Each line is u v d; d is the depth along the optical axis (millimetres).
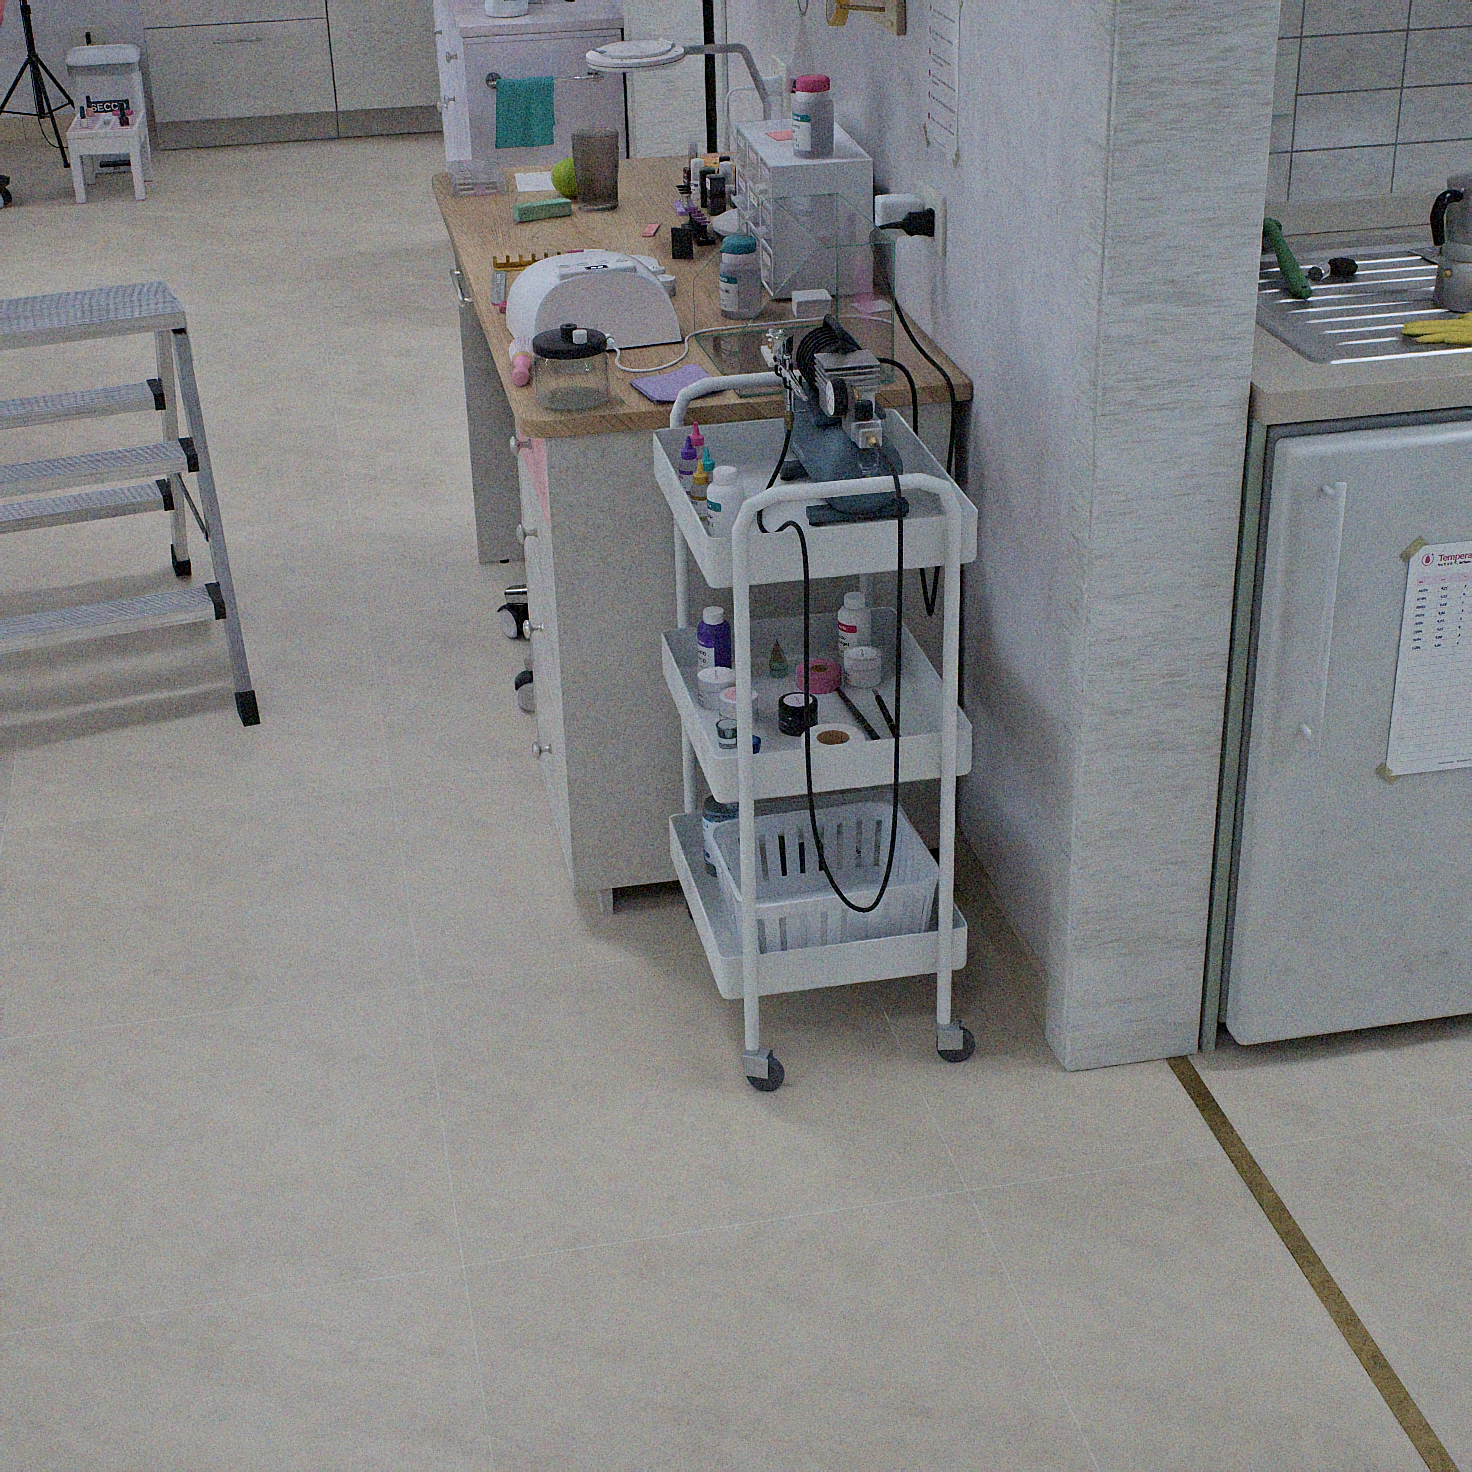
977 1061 2993
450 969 3220
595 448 3012
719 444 2980
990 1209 2726
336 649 4181
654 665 3166
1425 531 2655
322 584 4450
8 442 5224
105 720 3945
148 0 7553
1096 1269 2626
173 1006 3153
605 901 3327
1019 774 3057
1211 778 2811
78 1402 2474
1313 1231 2676
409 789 3696
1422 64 3094
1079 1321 2550
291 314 6068
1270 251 3071
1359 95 3095
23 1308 2611
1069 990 2918
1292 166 3121
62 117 8015
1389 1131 2841
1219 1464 2355
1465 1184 2746
